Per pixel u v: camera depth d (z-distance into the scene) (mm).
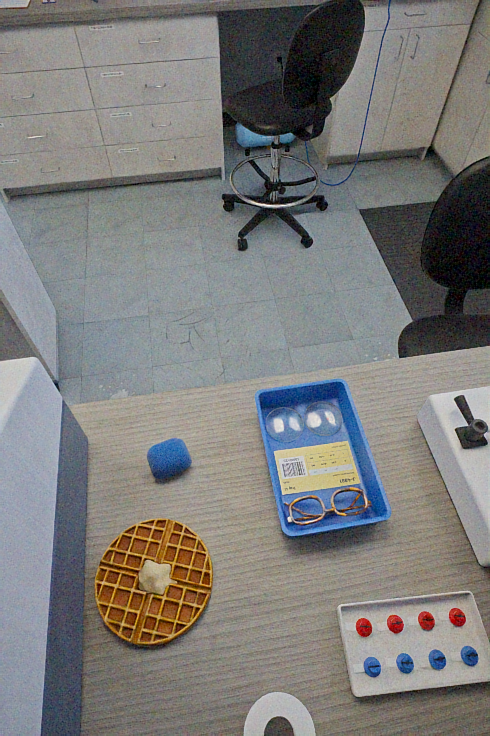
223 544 744
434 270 1260
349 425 845
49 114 2353
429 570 720
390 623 671
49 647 538
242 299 2278
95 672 647
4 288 1465
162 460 778
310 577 715
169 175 2818
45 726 498
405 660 641
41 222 2617
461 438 746
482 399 796
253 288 2320
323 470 809
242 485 799
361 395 901
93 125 2432
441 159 2942
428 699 628
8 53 2086
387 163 2935
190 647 663
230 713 620
